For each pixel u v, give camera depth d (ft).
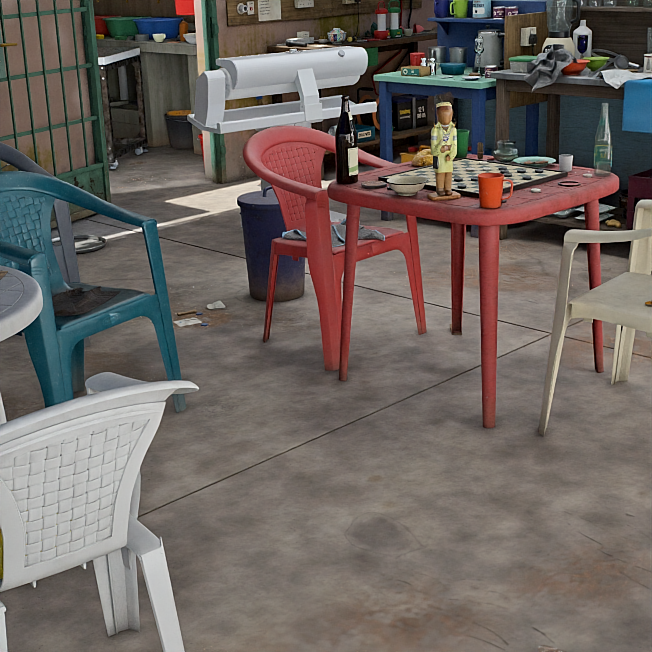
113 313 11.729
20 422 5.789
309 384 13.296
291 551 9.656
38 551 6.534
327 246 13.394
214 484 10.904
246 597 8.997
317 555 9.579
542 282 16.907
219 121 18.878
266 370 13.778
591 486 10.617
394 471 11.048
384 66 27.566
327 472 11.074
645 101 16.759
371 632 8.488
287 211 14.422
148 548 7.041
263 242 16.086
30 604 9.000
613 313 11.161
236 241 19.830
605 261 17.880
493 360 11.778
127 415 6.334
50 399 11.143
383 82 20.153
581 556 9.429
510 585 9.042
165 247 19.589
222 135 24.379
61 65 20.723
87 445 6.291
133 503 8.145
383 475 10.973
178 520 10.242
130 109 29.929
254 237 16.128
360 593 9.000
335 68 19.702
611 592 8.900
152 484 10.946
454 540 9.746
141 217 12.140
